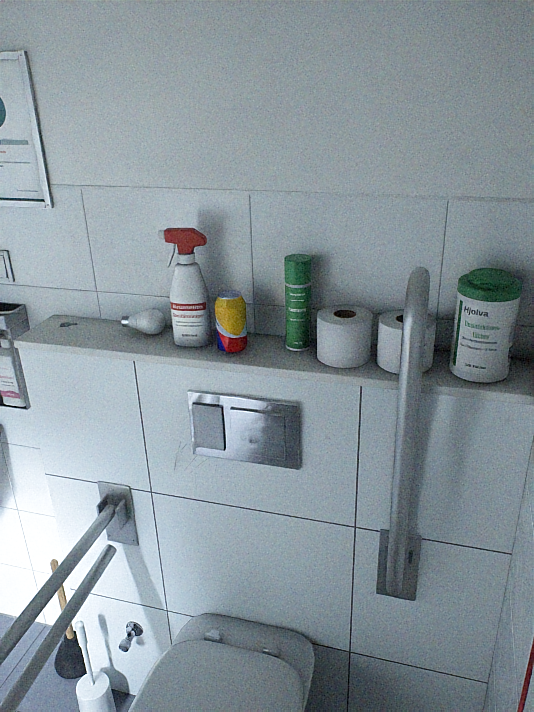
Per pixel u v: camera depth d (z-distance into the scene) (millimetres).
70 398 1481
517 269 1221
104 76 1293
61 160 1402
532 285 1226
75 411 1494
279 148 1254
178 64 1240
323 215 1285
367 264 1302
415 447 1234
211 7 1179
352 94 1173
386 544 1387
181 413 1405
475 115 1130
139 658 1835
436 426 1238
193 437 1409
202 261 1408
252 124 1249
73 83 1318
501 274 1156
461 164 1171
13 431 1811
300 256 1294
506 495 1258
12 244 1535
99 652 1879
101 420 1483
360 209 1258
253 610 1611
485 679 1484
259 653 1484
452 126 1148
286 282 1296
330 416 1297
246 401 1326
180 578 1638
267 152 1264
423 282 972
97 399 1458
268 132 1247
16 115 1383
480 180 1173
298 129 1228
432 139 1167
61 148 1390
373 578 1450
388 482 1326
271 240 1340
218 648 1497
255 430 1343
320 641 1589
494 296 1121
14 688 1247
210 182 1325
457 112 1136
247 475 1427
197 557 1587
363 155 1214
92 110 1332
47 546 1988
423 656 1510
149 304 1496
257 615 1614
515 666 1129
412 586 1417
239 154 1282
